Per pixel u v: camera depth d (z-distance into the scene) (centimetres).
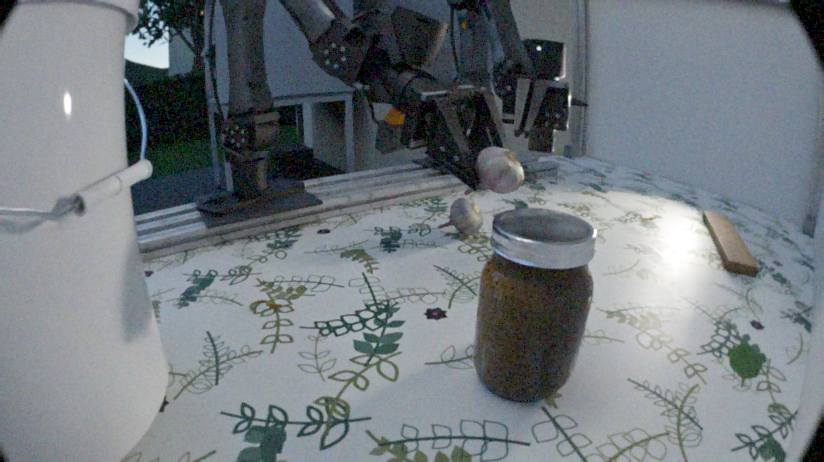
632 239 57.2
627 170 106.1
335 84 274.0
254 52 55.2
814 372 19.8
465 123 46.3
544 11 142.6
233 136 58.2
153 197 361.0
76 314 17.3
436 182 76.7
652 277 45.3
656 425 23.6
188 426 24.8
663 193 83.8
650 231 60.4
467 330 37.3
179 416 25.6
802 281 40.0
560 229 25.3
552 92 53.2
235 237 58.7
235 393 28.8
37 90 12.6
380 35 47.1
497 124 44.3
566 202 74.8
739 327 33.0
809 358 24.2
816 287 35.0
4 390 12.4
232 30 52.8
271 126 60.6
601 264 49.4
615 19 99.0
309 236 59.5
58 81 13.9
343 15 45.6
